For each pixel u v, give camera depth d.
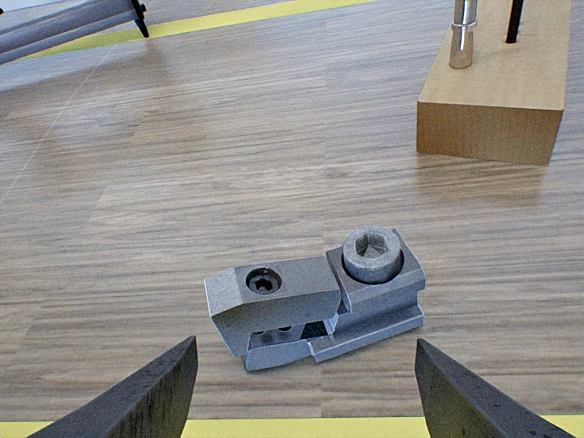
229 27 0.399
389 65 0.296
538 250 0.171
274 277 0.141
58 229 0.235
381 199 0.207
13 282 0.212
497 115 0.195
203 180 0.243
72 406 0.160
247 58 0.345
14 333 0.190
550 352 0.143
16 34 0.385
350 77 0.294
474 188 0.201
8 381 0.173
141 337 0.176
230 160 0.252
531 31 0.233
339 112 0.266
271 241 0.201
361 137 0.244
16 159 0.298
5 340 0.188
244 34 0.381
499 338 0.149
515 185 0.198
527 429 0.078
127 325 0.182
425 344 0.115
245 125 0.275
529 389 0.136
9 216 0.252
